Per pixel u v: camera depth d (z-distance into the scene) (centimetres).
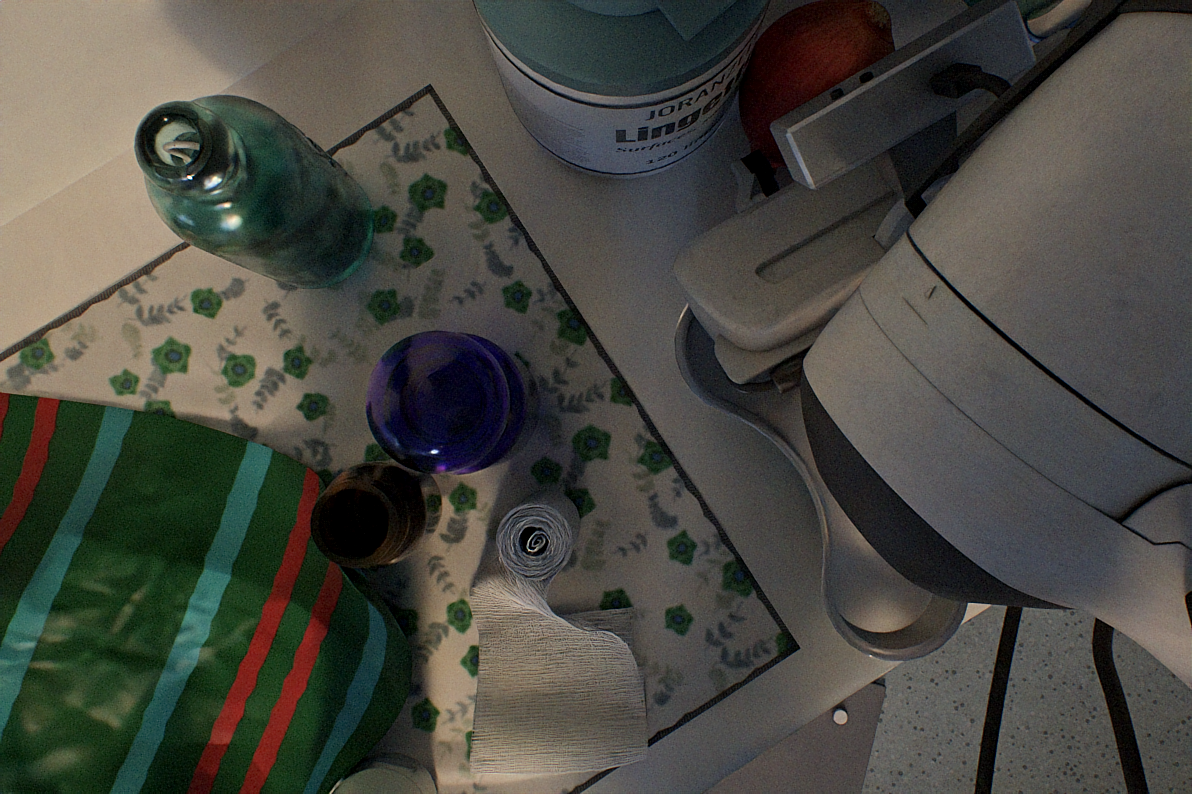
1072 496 25.6
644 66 39.3
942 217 27.2
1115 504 25.9
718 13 38.3
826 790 140.2
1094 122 24.4
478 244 55.2
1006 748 141.2
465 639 54.7
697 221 55.2
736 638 54.5
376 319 55.2
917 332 26.5
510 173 55.3
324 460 55.0
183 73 52.1
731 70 43.8
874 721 140.3
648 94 41.1
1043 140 25.3
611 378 54.9
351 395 55.1
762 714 54.5
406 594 54.8
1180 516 26.0
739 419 54.9
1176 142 23.2
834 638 54.6
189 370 55.2
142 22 46.6
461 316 55.1
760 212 47.4
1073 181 24.4
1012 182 25.6
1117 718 32.2
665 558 54.7
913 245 28.1
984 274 25.5
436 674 54.7
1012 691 141.4
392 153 55.4
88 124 51.4
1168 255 23.4
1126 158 23.7
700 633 54.6
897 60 39.9
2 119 47.4
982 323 25.4
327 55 55.6
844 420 27.6
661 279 55.1
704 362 54.7
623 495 54.8
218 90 55.4
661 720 54.5
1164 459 25.3
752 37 42.5
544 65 39.5
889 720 141.5
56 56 45.4
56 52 45.2
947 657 141.6
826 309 43.3
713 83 43.2
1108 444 25.0
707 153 55.2
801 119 39.7
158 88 52.0
